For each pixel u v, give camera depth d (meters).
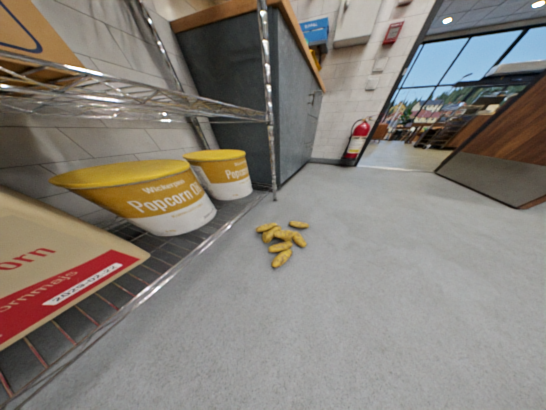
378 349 0.267
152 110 0.384
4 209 0.146
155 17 0.408
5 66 0.123
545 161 0.701
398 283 0.383
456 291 0.365
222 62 0.473
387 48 0.925
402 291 0.364
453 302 0.342
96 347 0.266
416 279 0.394
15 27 0.113
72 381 0.230
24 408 0.207
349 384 0.230
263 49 0.341
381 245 0.510
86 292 0.228
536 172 0.719
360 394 0.221
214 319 0.307
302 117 0.835
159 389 0.224
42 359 0.171
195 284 0.375
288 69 0.497
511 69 3.865
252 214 0.689
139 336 0.280
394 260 0.451
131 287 0.367
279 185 1.024
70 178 0.232
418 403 0.214
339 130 1.395
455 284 0.382
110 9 0.336
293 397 0.218
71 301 0.216
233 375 0.237
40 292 0.184
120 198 0.243
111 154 0.412
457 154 1.203
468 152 1.113
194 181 0.350
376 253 0.476
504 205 0.798
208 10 0.389
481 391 0.225
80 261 0.207
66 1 0.287
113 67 0.367
